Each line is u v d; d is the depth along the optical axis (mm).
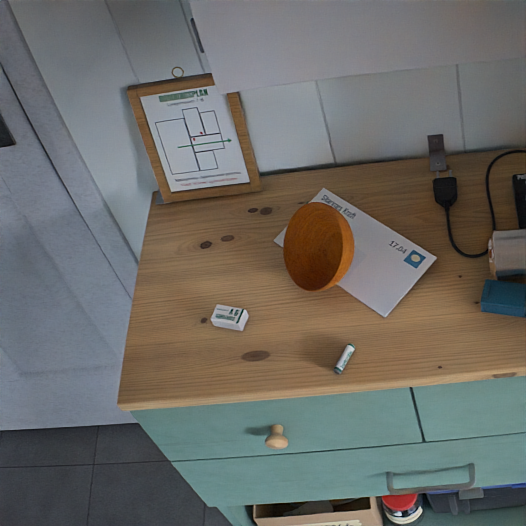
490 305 1106
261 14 923
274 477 1302
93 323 1614
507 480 1377
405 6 937
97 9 1012
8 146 1187
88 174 1249
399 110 1226
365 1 925
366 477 1324
